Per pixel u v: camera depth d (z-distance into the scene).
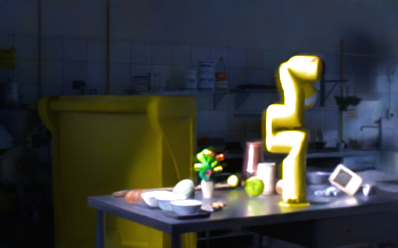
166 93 5.853
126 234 4.117
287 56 6.550
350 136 6.999
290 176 2.750
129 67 5.662
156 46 5.793
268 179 3.117
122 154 4.108
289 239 2.812
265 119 6.423
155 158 4.039
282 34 6.513
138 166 4.076
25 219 4.832
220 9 6.132
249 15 6.303
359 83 7.062
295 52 6.602
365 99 7.111
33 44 5.228
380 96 7.228
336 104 6.897
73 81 5.400
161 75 5.824
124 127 4.097
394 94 7.340
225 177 5.549
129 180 4.098
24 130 4.646
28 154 4.697
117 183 4.125
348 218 2.754
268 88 6.176
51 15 5.299
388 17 7.271
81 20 5.431
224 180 5.484
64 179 4.242
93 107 4.022
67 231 4.246
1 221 4.863
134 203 2.709
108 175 4.143
